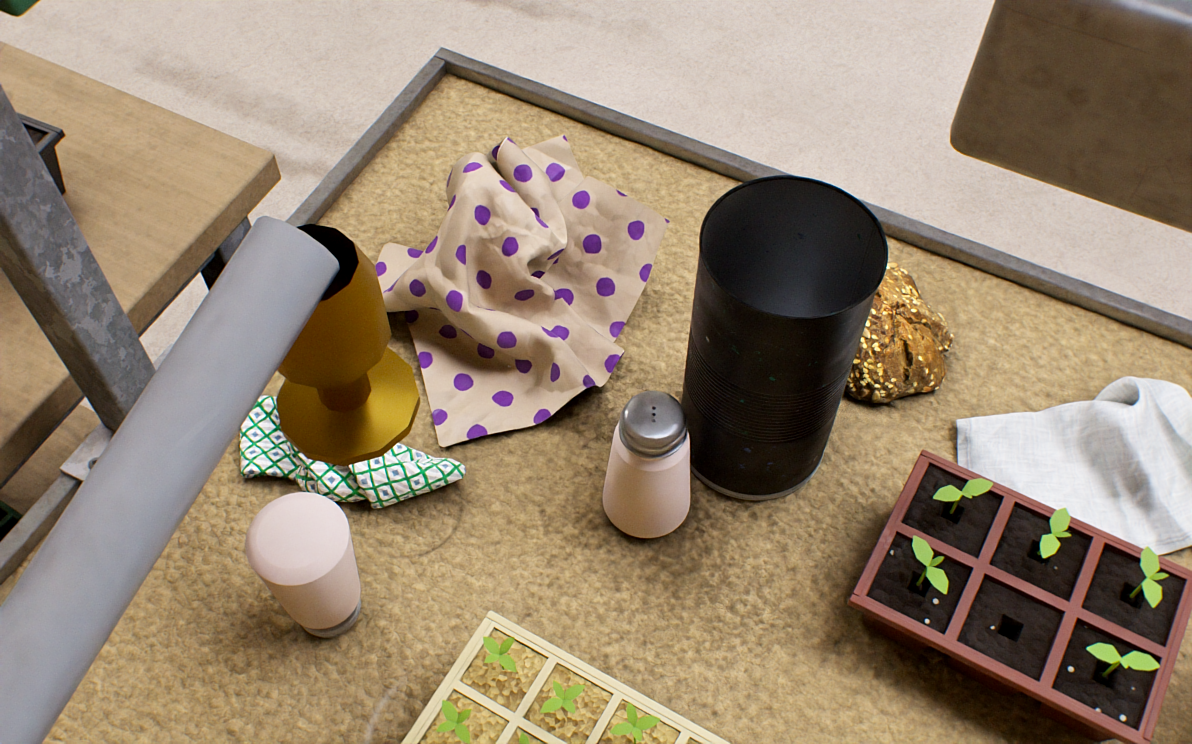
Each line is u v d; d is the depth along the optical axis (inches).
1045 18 7.52
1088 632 26.42
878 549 27.42
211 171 36.49
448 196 33.29
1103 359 32.80
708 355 26.49
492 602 28.96
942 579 25.96
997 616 26.62
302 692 27.75
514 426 31.56
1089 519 29.70
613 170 37.01
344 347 6.11
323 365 6.18
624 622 28.63
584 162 37.22
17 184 23.38
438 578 29.35
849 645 28.23
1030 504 28.05
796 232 27.37
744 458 28.73
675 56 85.71
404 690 27.70
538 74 84.80
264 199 78.32
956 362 32.80
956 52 85.62
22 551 29.57
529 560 29.61
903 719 27.22
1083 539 27.71
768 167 36.32
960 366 32.73
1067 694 25.65
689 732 25.11
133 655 28.31
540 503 30.47
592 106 37.91
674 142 36.97
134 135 37.40
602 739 25.10
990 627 26.48
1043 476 30.56
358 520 30.23
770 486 29.80
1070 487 30.34
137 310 33.90
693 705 27.46
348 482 29.92
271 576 24.87
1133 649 26.19
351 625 28.47
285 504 25.66
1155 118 7.68
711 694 27.61
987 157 8.58
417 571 29.46
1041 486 30.35
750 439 27.98
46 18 88.84
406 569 29.50
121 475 5.28
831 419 28.55
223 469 31.13
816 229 27.04
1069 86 7.81
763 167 36.33
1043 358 32.84
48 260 24.99
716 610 28.77
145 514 5.29
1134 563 27.35
